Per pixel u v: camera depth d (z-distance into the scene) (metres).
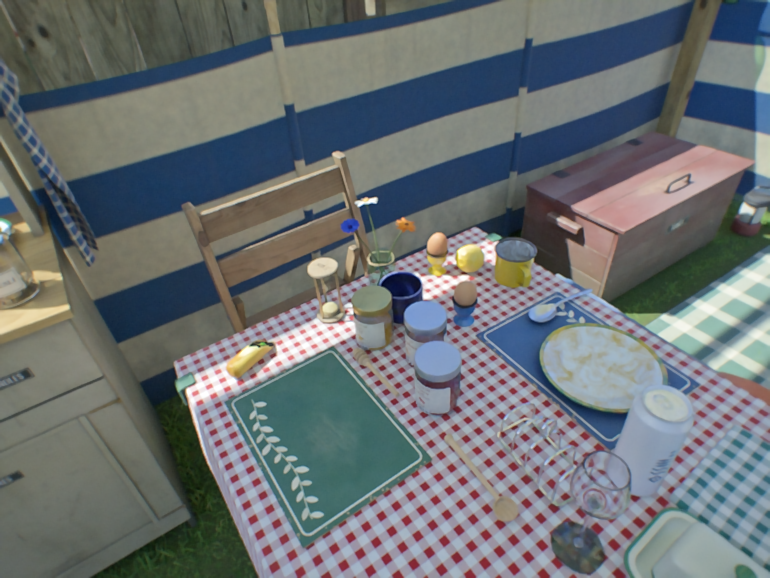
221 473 0.774
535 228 2.128
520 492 0.702
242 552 1.391
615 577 0.612
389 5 1.635
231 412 0.838
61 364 0.966
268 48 1.379
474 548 0.648
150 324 1.585
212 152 1.419
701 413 0.783
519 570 0.624
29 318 0.890
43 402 0.992
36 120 1.158
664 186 1.965
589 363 0.867
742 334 1.891
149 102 1.269
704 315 1.981
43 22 1.210
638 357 0.860
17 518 1.089
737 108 2.432
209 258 1.218
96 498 1.180
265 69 1.400
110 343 1.367
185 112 1.327
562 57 2.011
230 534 1.430
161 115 1.299
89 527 1.214
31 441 1.010
